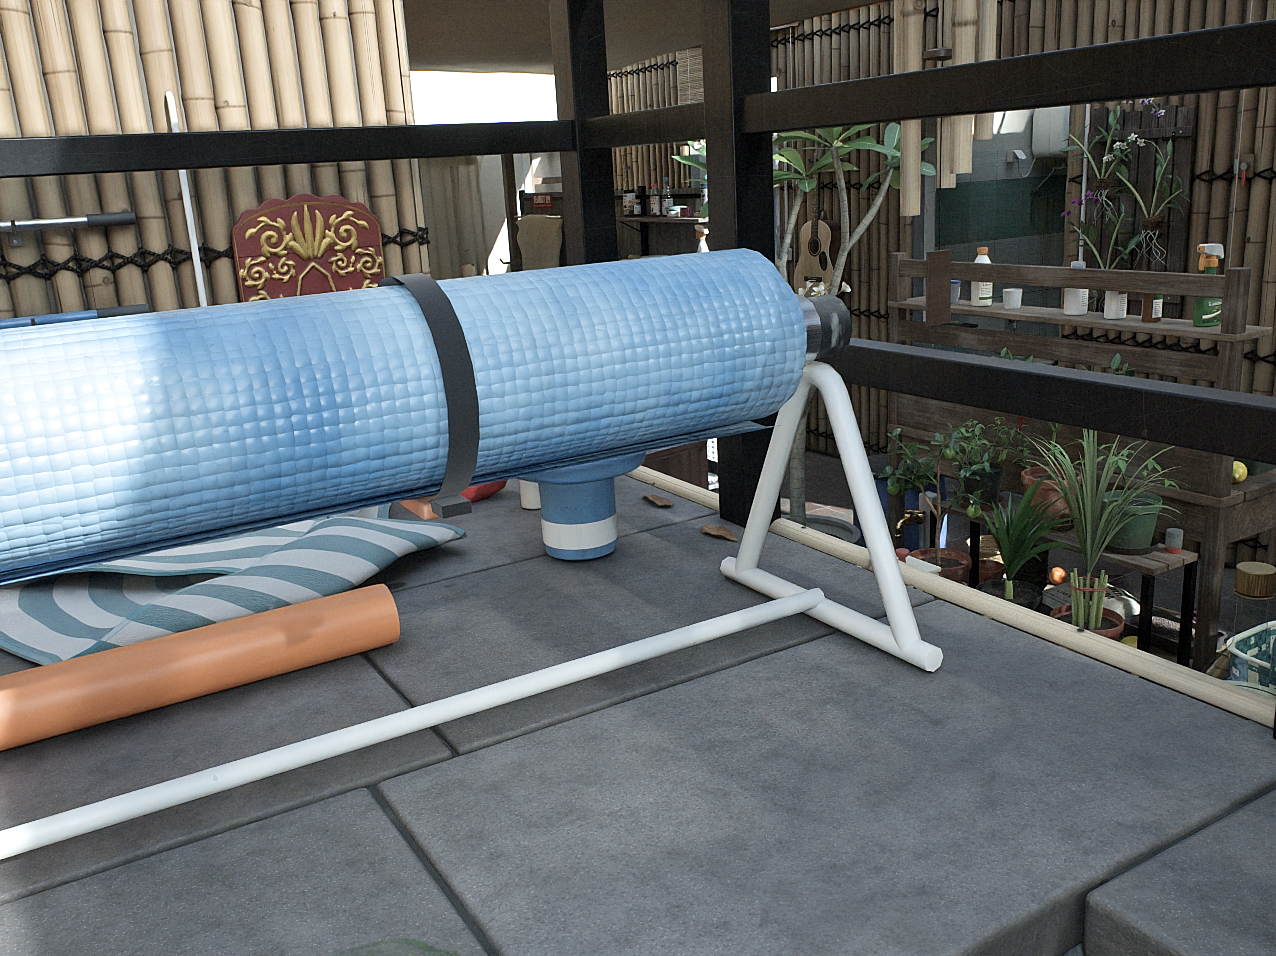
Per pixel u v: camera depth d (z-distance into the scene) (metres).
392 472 0.814
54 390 0.685
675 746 0.913
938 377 1.119
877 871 0.738
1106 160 4.746
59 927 0.729
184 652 1.019
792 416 1.115
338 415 0.768
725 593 1.231
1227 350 2.953
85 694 0.974
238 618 1.068
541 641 1.133
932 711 0.945
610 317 0.877
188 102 2.948
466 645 1.134
